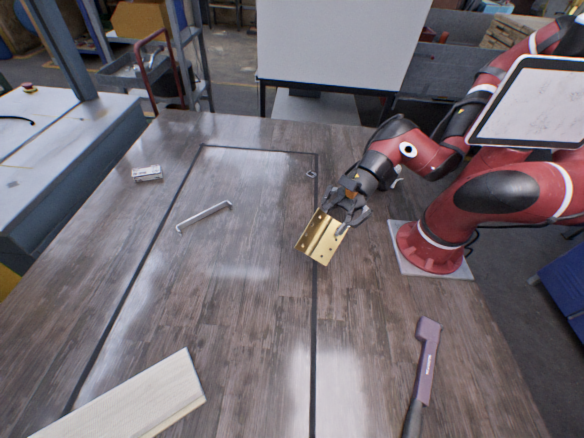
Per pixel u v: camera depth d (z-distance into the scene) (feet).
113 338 2.022
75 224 2.726
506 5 13.494
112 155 3.917
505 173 1.775
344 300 2.364
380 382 1.946
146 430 1.633
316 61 5.457
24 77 10.442
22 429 1.637
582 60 1.375
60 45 3.613
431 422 1.804
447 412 1.849
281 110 8.430
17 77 10.399
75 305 2.170
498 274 5.639
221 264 2.526
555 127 1.667
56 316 2.102
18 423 1.654
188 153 3.689
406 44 5.137
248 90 11.069
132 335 2.046
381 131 2.166
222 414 1.755
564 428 3.873
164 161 3.531
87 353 1.942
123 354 1.953
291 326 2.176
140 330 2.074
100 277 2.351
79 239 2.606
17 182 2.864
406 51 5.225
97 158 3.619
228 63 13.049
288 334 2.131
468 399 1.911
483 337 2.224
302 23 4.988
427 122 10.218
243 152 3.797
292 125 4.420
